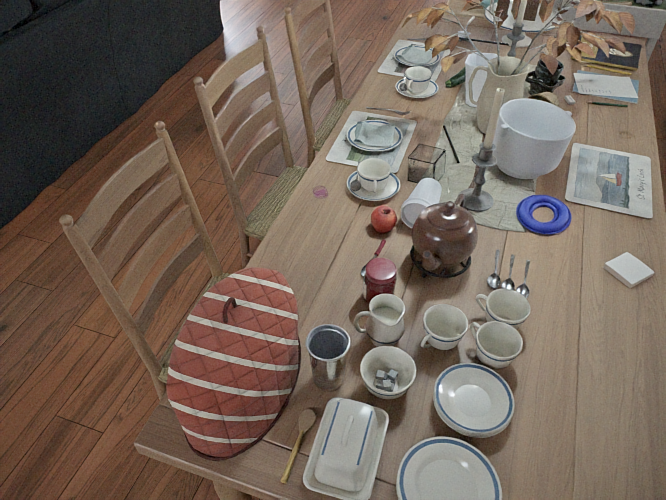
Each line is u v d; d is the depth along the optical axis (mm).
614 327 1157
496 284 1240
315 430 997
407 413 1019
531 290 1232
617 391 1049
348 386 1061
